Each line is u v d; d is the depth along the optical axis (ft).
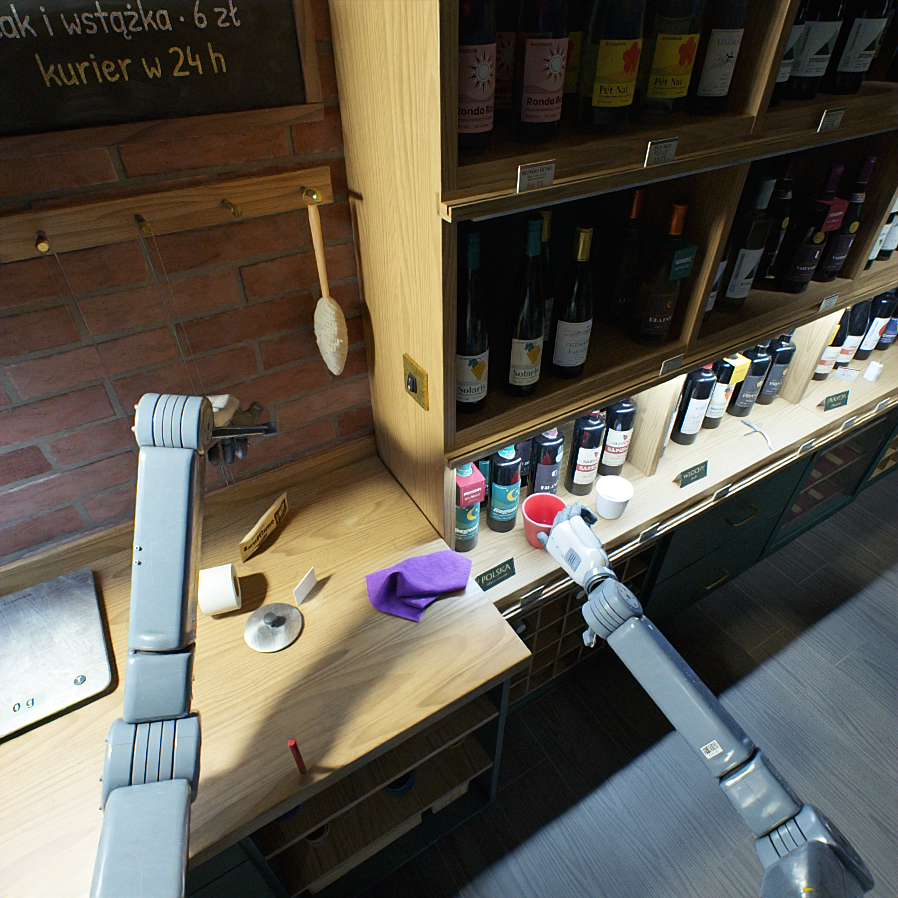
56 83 2.491
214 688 3.219
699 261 3.975
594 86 2.842
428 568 3.812
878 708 6.143
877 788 5.558
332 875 4.615
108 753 2.287
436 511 4.001
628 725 6.005
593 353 4.192
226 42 2.717
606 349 4.234
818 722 6.031
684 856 5.140
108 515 3.790
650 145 2.963
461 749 4.684
